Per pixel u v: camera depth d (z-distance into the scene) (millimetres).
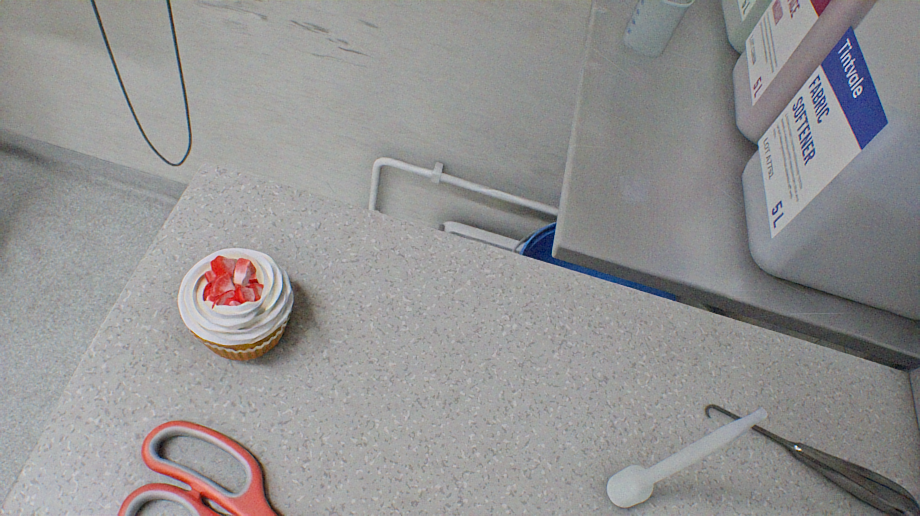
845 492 390
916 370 449
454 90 1019
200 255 398
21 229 1360
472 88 1007
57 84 1223
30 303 1267
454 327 406
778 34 530
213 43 1044
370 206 1281
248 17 982
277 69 1065
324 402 361
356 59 1009
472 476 353
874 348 476
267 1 948
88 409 330
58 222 1391
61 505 299
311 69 1048
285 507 324
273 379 362
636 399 401
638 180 517
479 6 878
